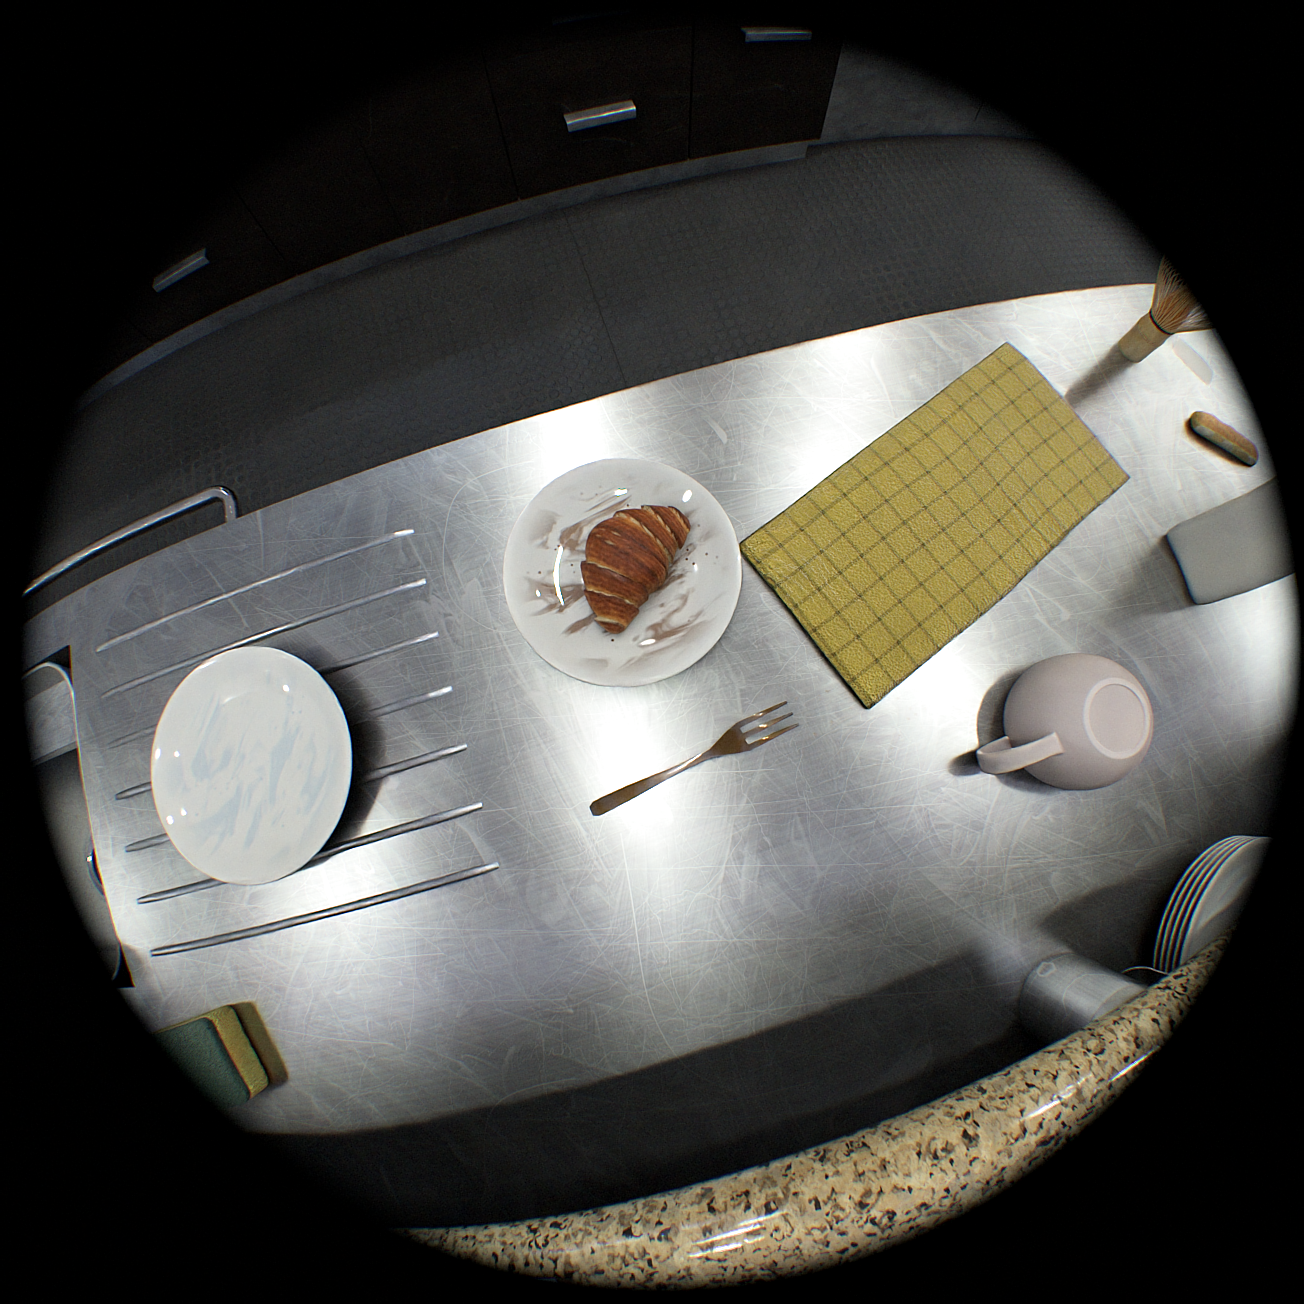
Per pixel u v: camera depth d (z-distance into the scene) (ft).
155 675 1.218
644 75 3.410
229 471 4.162
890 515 1.266
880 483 1.279
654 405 1.330
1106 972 0.964
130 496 4.147
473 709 1.210
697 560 1.239
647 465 1.241
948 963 1.112
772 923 1.131
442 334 4.341
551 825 1.168
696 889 1.144
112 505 4.138
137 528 1.353
